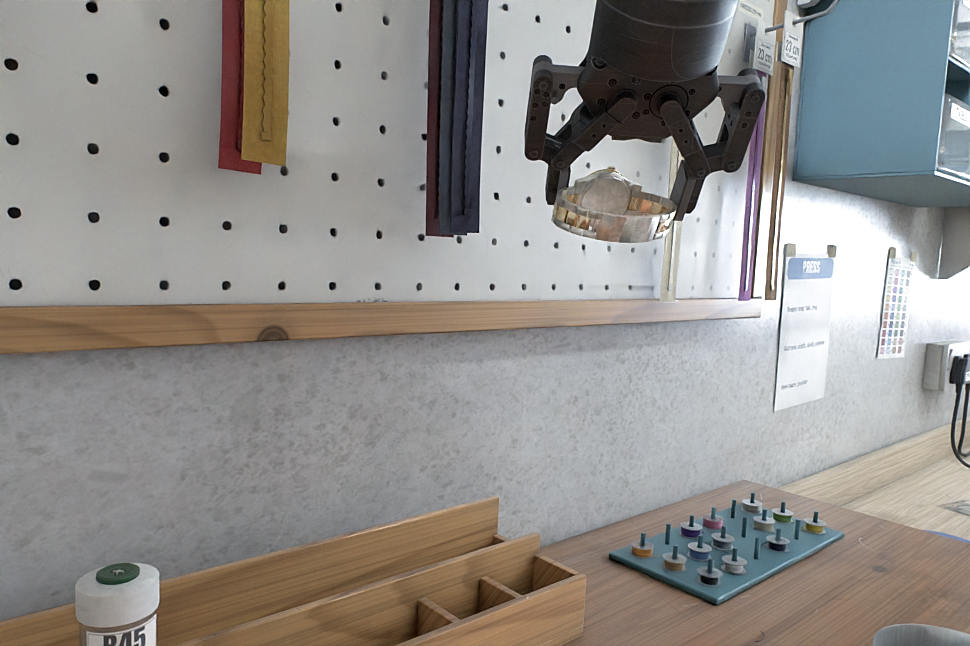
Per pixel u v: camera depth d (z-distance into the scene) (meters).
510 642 0.467
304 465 0.506
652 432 0.782
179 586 0.415
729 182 0.794
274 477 0.492
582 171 0.634
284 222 0.456
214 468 0.463
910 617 0.567
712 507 0.725
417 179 0.519
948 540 0.735
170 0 0.398
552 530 0.690
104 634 0.313
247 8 0.377
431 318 0.536
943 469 1.337
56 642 0.375
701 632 0.529
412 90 0.508
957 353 1.344
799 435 1.023
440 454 0.587
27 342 0.367
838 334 1.073
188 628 0.421
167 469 0.444
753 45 0.792
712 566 0.597
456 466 0.600
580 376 0.693
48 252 0.372
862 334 1.133
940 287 1.353
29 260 0.367
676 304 0.744
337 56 0.467
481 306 0.567
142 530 0.438
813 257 0.987
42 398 0.395
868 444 1.199
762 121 0.788
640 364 0.755
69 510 0.410
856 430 1.158
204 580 0.424
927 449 1.341
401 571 0.521
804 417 1.027
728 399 0.882
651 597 0.581
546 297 0.621
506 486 0.642
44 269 0.372
